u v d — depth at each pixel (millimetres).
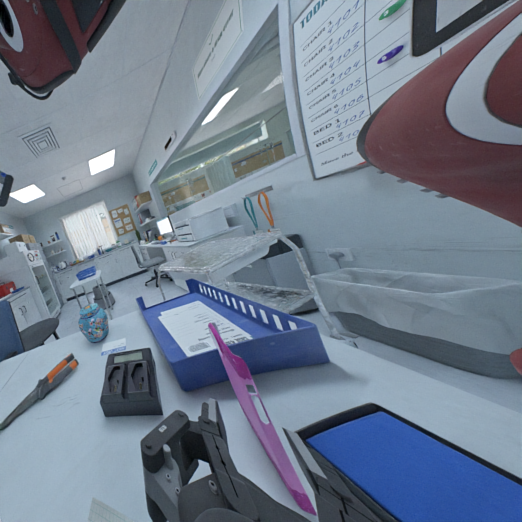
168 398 297
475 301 792
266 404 253
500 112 154
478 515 175
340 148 961
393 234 942
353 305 984
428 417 226
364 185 950
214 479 102
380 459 196
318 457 129
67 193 4001
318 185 1071
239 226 1593
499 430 218
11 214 3984
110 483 235
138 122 2513
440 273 906
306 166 1087
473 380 838
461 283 870
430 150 182
